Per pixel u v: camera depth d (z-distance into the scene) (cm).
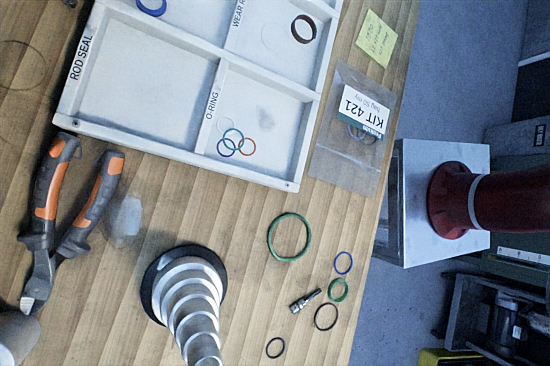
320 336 42.7
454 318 174.8
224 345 36.1
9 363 22.2
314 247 42.0
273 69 38.2
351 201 45.0
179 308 24.5
